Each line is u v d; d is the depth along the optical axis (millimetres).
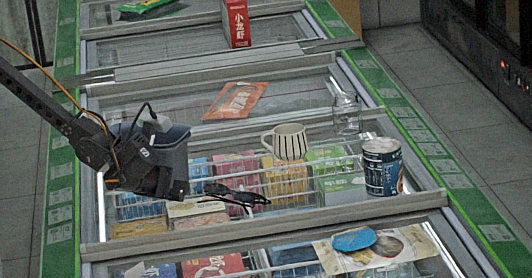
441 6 6131
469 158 4836
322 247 2432
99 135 2409
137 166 2375
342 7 6186
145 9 4250
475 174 4681
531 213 4306
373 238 2397
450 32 6036
